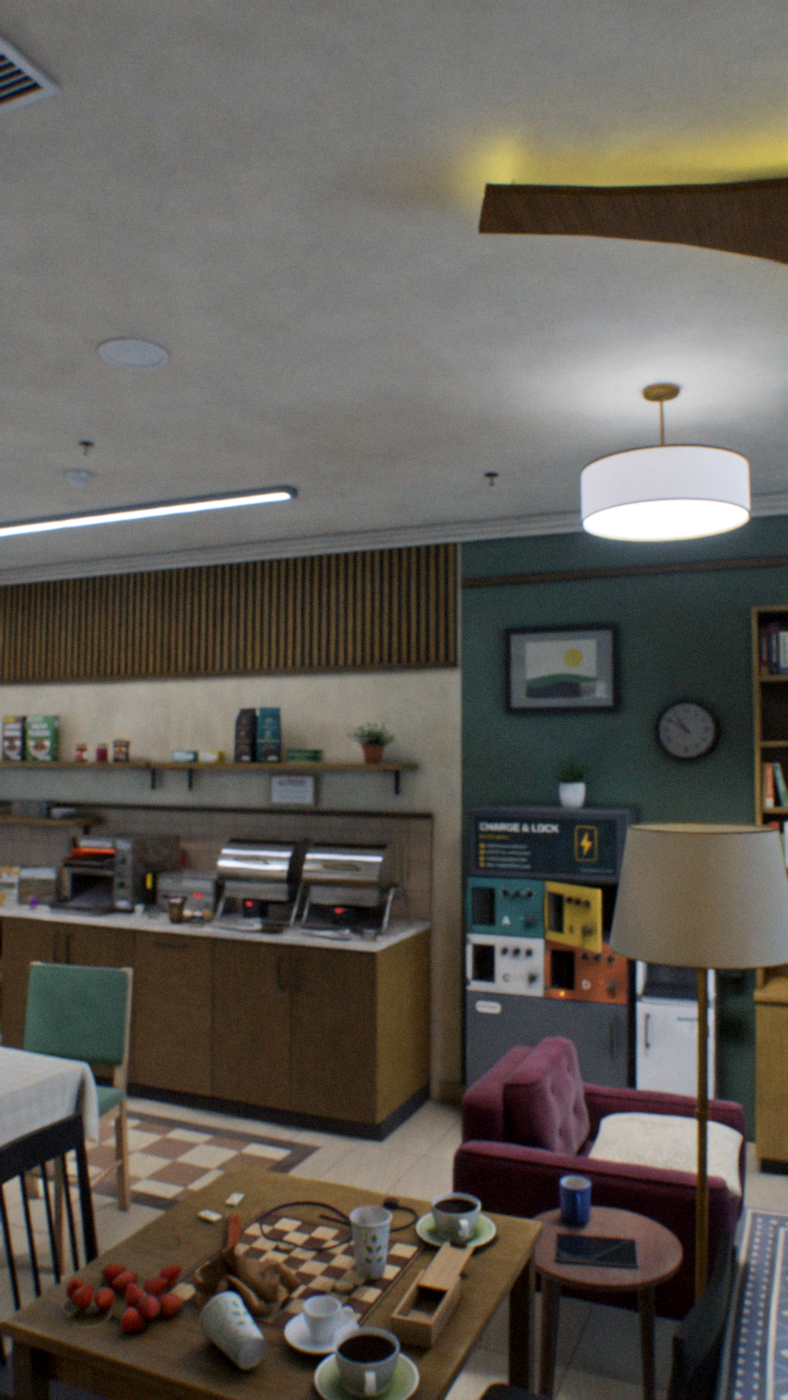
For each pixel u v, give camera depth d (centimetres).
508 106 172.7
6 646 610.4
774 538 434.3
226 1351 149.0
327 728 518.2
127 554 564.7
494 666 483.4
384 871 455.9
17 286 240.3
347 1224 197.9
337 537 515.0
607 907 452.4
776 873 185.0
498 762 479.5
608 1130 292.1
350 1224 197.5
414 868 492.1
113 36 154.1
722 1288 150.0
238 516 476.5
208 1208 204.7
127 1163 357.2
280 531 508.1
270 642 534.4
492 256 227.2
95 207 205.4
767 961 178.6
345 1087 427.5
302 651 526.1
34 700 601.0
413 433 354.2
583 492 307.5
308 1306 157.7
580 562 469.3
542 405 325.0
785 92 166.6
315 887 466.0
